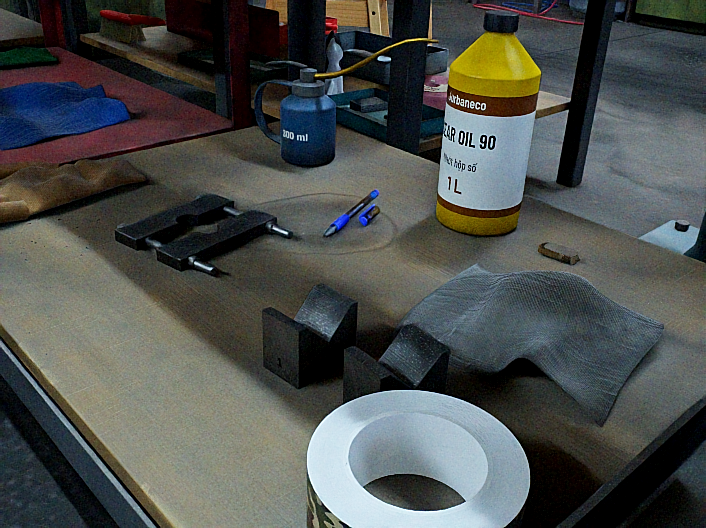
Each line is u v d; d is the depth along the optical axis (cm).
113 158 93.5
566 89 231.9
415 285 66.8
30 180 79.8
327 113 91.1
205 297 63.6
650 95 228.9
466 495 43.4
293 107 90.3
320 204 82.7
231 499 43.1
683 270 71.4
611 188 156.2
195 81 156.3
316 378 53.6
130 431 48.0
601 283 68.4
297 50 108.2
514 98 69.5
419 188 88.1
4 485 75.1
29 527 70.4
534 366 56.2
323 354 53.2
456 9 372.2
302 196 84.6
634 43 306.4
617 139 187.1
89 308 61.3
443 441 43.5
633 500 42.3
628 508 42.2
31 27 178.4
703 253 107.2
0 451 79.4
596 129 194.3
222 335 58.4
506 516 36.4
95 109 115.3
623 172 165.3
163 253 68.1
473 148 72.2
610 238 77.4
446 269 69.8
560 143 182.5
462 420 42.7
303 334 50.7
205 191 84.9
